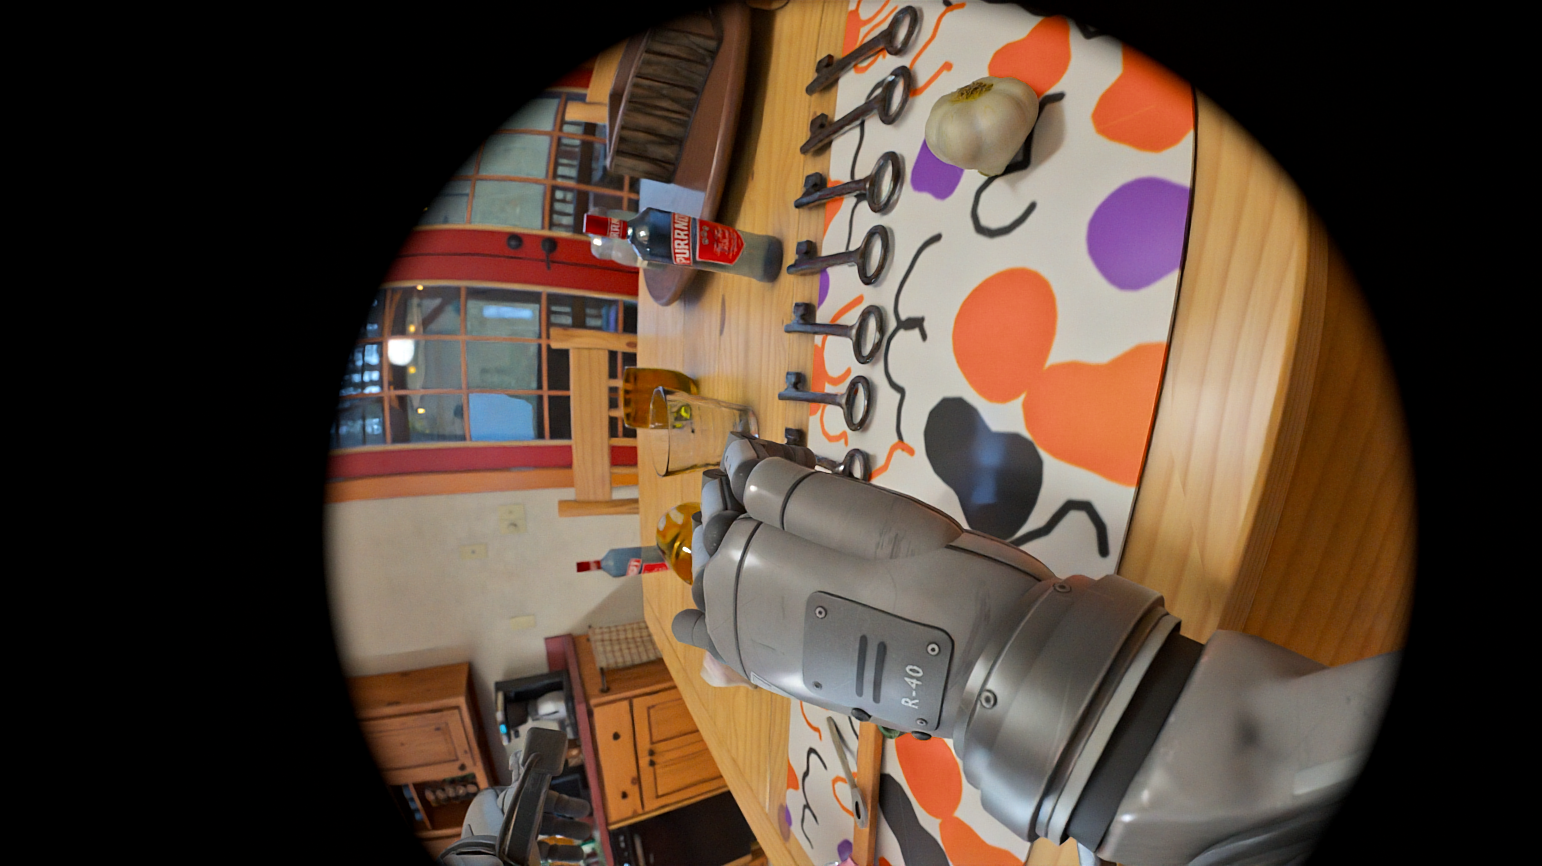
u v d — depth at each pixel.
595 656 2.089
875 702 0.125
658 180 0.518
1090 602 0.096
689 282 0.526
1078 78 0.168
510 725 1.972
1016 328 0.211
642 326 0.876
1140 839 0.084
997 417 0.225
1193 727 0.076
